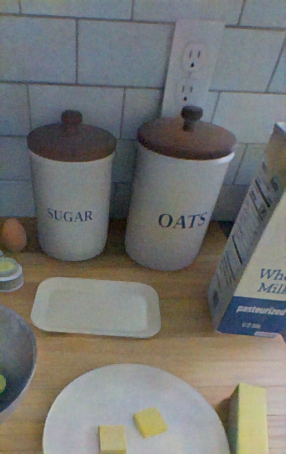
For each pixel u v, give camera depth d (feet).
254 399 1.189
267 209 1.119
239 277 1.308
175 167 1.406
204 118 1.742
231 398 1.281
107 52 1.520
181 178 1.434
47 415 1.154
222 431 1.147
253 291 1.335
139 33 1.475
